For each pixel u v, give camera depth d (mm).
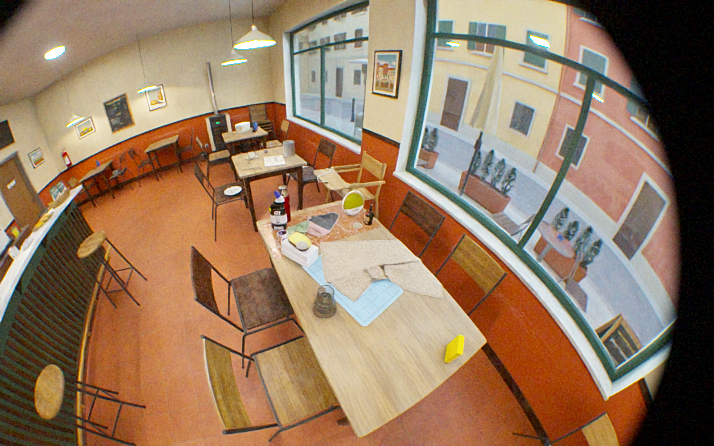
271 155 2310
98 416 983
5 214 1346
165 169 4381
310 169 2666
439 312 890
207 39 2791
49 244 1160
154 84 2742
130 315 1708
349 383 710
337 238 1267
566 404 540
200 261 1137
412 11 842
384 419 602
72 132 2598
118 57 2173
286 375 998
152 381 1298
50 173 2572
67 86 1882
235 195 2252
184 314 1750
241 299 1327
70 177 3159
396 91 1441
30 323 762
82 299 1519
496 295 1207
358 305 946
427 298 951
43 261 1048
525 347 969
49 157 2472
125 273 2098
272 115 4596
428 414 1115
